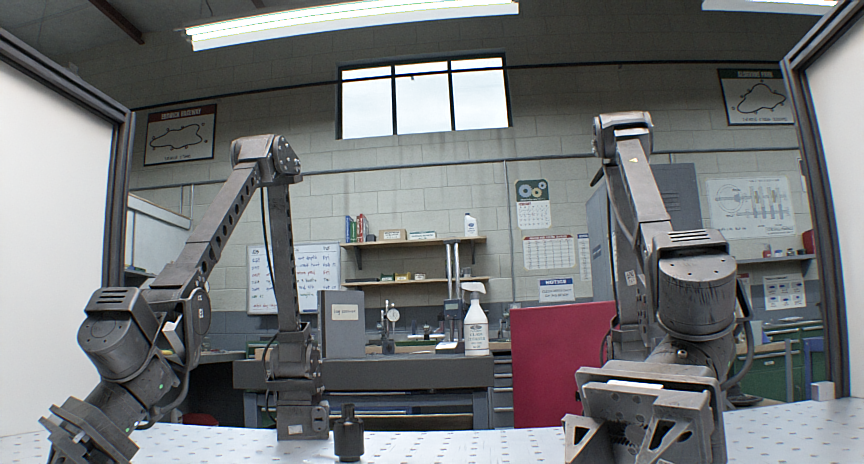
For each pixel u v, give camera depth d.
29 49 0.938
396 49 5.174
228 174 5.199
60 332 1.061
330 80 5.214
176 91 5.453
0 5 4.640
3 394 0.878
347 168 5.037
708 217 4.506
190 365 0.557
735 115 4.595
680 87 4.730
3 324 0.902
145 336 0.507
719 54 4.726
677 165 2.856
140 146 5.405
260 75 5.335
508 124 5.001
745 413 0.948
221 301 4.995
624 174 0.690
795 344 3.695
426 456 0.856
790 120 4.507
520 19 5.055
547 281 4.620
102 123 1.242
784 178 4.450
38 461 0.716
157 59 5.565
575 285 4.582
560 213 4.701
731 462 0.632
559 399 2.061
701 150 4.585
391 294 4.789
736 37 4.728
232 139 5.256
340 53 5.250
